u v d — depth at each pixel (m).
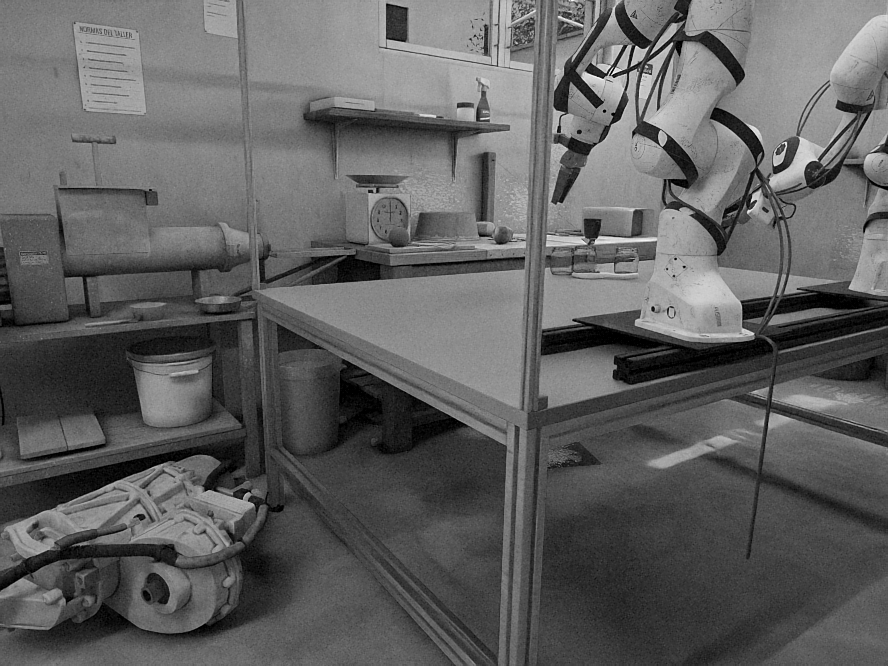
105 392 2.492
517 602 0.949
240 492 1.604
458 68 3.145
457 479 2.250
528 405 0.862
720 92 1.080
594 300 1.772
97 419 2.201
